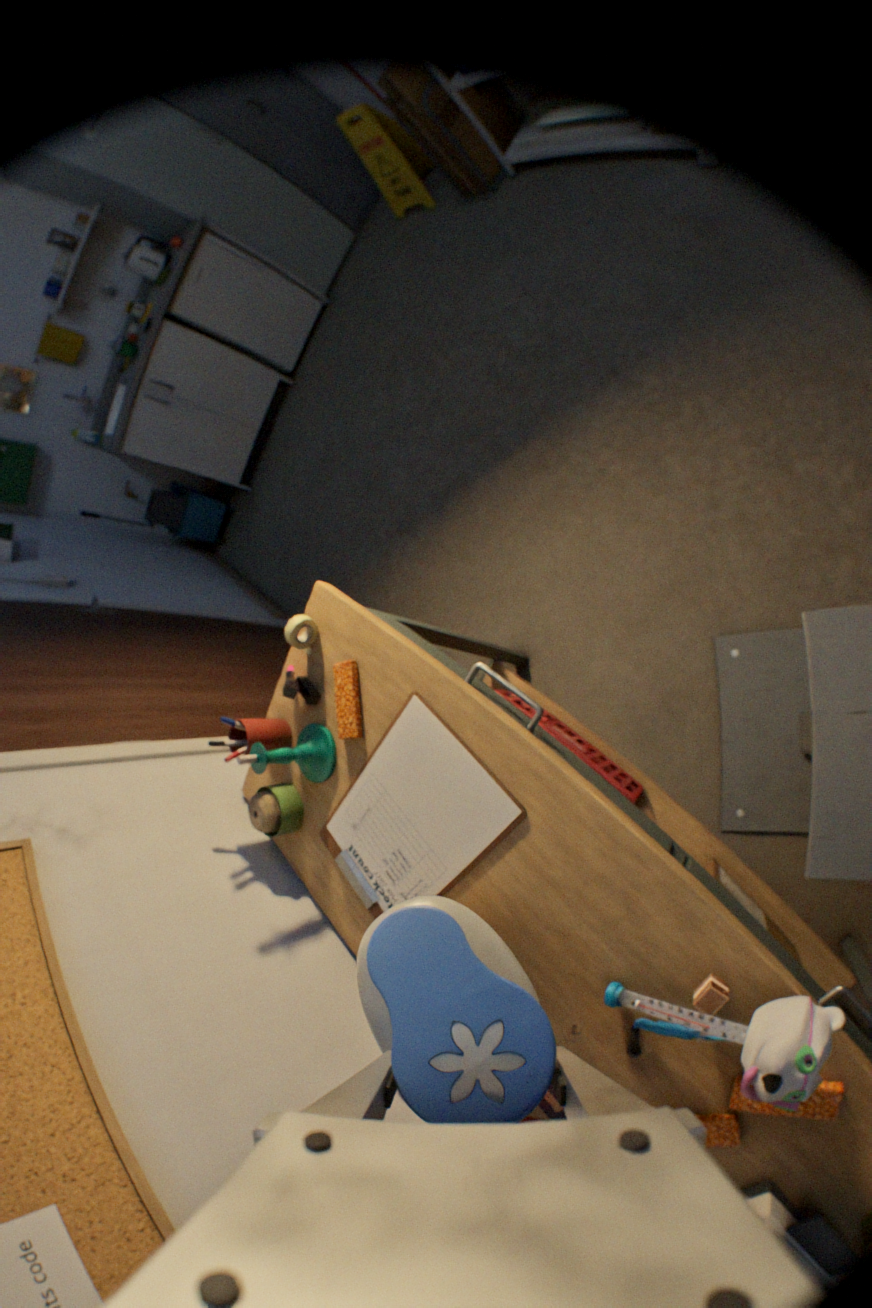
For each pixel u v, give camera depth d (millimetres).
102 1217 258
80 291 1278
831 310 429
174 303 1328
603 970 409
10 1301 148
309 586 2002
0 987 391
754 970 296
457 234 1127
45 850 590
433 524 1476
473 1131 68
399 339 1446
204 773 930
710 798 945
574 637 1177
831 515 624
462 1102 120
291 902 754
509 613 1316
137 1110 378
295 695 678
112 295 1391
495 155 820
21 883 511
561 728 989
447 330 1280
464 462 1346
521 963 482
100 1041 422
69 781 724
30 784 669
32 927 474
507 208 946
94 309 1395
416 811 575
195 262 1220
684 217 573
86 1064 377
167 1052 454
